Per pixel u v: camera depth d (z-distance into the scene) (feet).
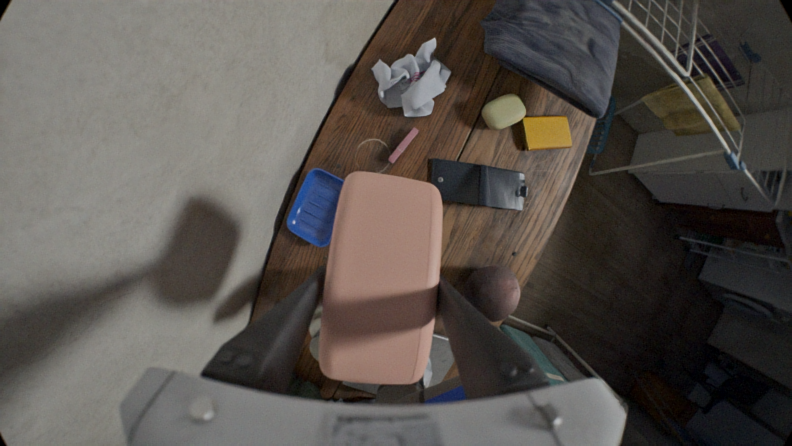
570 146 1.311
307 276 1.503
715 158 2.014
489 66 1.288
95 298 0.348
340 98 1.338
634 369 4.877
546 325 4.538
